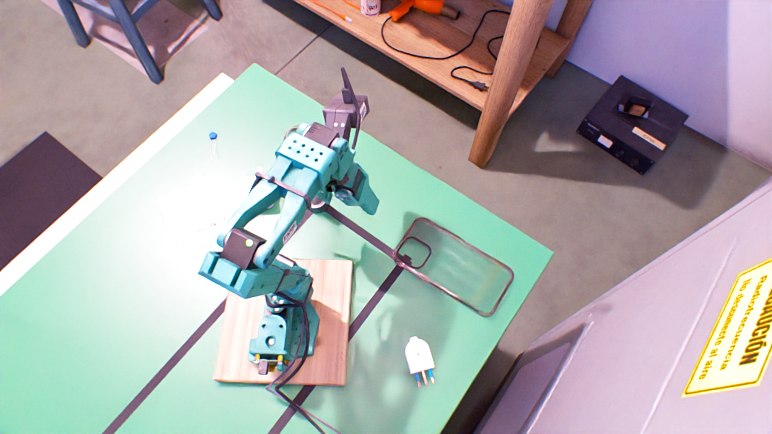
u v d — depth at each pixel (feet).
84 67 5.848
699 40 4.792
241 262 1.437
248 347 2.127
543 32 5.293
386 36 5.237
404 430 2.038
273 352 1.864
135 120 5.537
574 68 5.934
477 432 3.849
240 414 2.055
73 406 2.057
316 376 2.080
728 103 5.087
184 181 2.513
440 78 5.010
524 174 5.308
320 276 2.264
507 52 3.824
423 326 2.220
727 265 1.535
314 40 6.068
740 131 5.236
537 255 2.369
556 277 4.827
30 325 2.196
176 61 5.901
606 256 4.926
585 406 1.924
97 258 2.334
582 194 5.216
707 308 1.473
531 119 5.611
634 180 5.296
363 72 5.863
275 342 1.921
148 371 2.122
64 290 2.266
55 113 5.566
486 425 3.661
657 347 1.638
